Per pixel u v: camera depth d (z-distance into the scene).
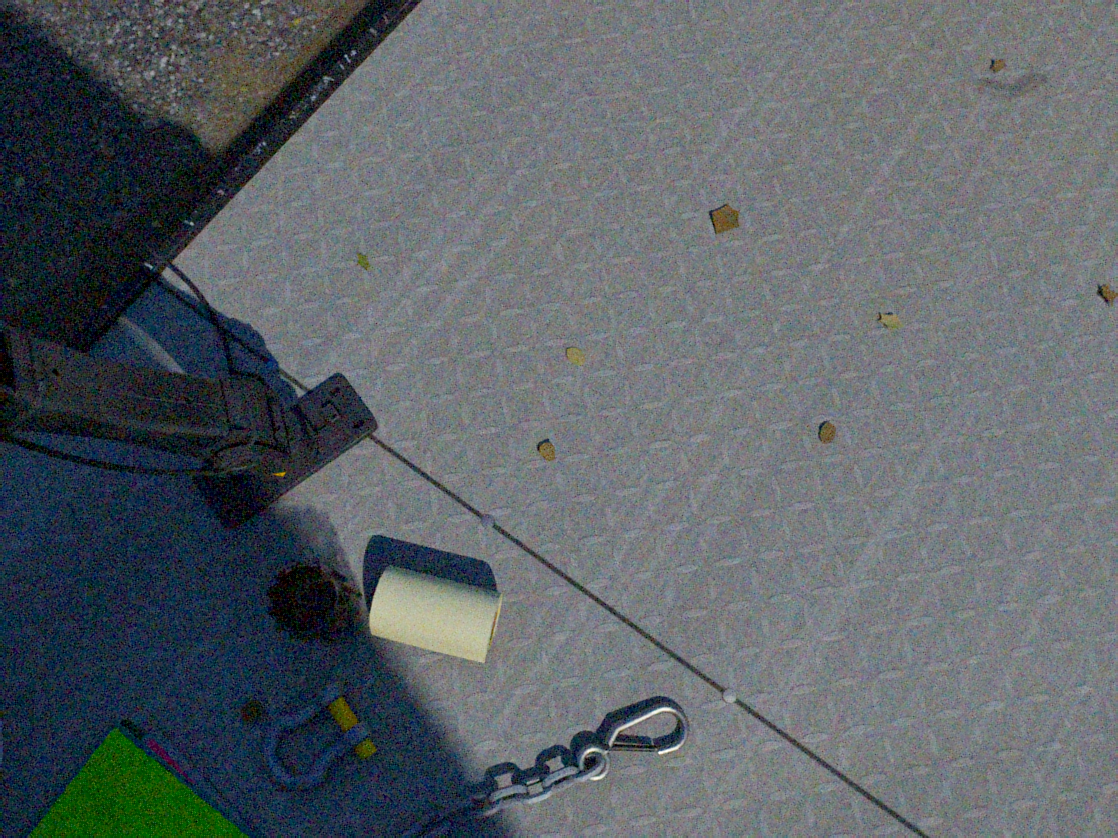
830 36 1.071
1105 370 0.935
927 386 0.928
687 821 0.795
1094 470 0.900
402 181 1.004
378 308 0.954
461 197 0.998
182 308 0.953
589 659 0.840
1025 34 1.073
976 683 0.834
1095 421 0.917
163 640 0.844
